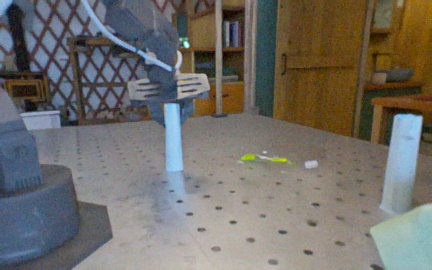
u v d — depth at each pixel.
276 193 0.565
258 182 0.618
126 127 1.200
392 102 1.638
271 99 2.666
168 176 0.659
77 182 0.607
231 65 2.700
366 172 0.669
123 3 0.417
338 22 2.644
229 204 0.522
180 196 0.557
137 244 0.393
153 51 0.497
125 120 2.601
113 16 0.421
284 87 2.566
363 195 0.562
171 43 0.490
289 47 2.504
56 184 0.370
